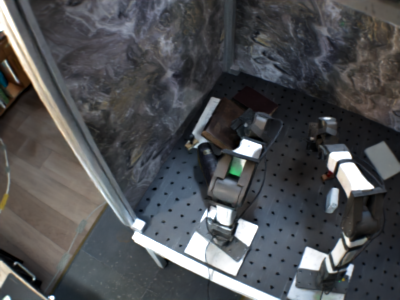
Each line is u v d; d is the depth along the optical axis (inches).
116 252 72.88
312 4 42.41
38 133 94.49
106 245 73.92
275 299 38.59
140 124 38.79
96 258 72.13
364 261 40.01
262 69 58.46
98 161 30.51
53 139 92.73
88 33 24.00
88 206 79.88
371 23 39.41
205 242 43.12
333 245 41.87
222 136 45.97
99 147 32.21
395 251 40.16
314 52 49.36
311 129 41.05
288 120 54.51
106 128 32.14
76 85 25.31
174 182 49.03
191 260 42.34
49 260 71.87
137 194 45.76
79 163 87.36
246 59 58.40
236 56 59.01
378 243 41.22
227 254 41.76
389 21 6.64
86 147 27.49
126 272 70.10
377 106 50.65
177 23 37.22
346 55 46.37
